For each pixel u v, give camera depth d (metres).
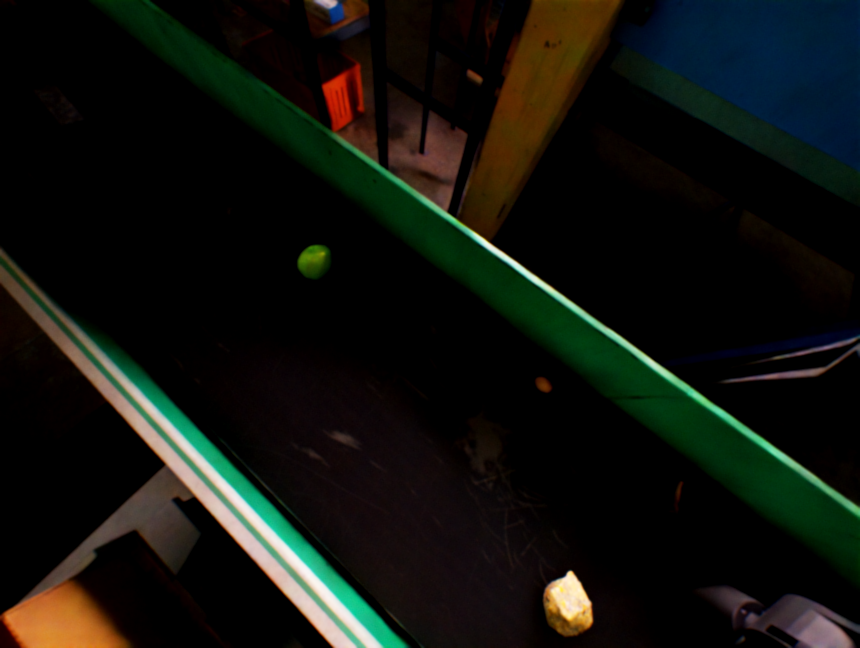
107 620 0.275
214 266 0.376
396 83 1.000
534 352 0.381
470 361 0.367
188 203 0.407
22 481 0.893
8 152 0.406
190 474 0.263
